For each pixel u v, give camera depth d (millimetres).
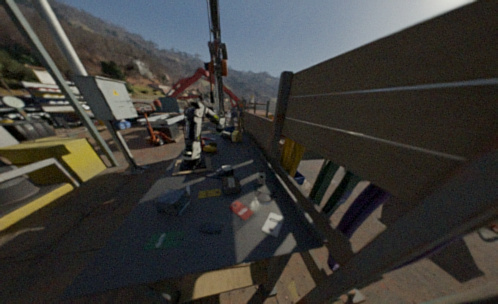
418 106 249
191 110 685
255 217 456
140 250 344
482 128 189
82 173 1675
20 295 708
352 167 388
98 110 1334
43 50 1307
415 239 228
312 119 549
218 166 810
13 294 710
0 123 2251
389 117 294
